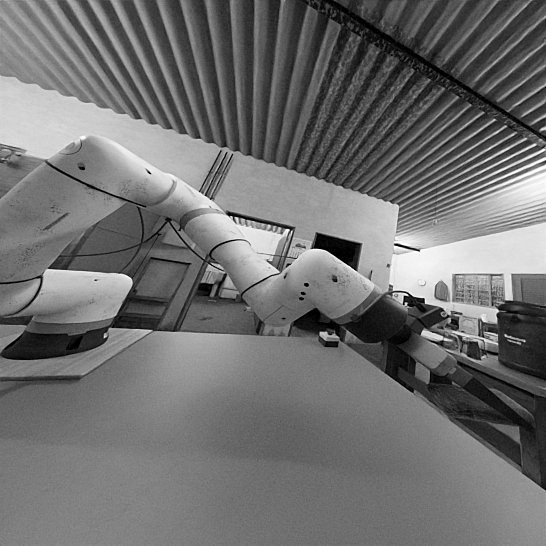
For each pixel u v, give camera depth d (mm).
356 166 2455
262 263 353
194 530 166
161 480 199
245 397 351
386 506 208
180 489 194
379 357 2053
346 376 496
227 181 2347
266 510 188
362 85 1527
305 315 3860
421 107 1612
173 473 207
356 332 230
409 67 1358
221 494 195
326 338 708
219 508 183
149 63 1558
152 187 325
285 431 288
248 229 5403
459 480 252
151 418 273
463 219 3453
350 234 2784
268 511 187
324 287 226
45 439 222
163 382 357
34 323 373
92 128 1992
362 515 196
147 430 254
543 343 595
